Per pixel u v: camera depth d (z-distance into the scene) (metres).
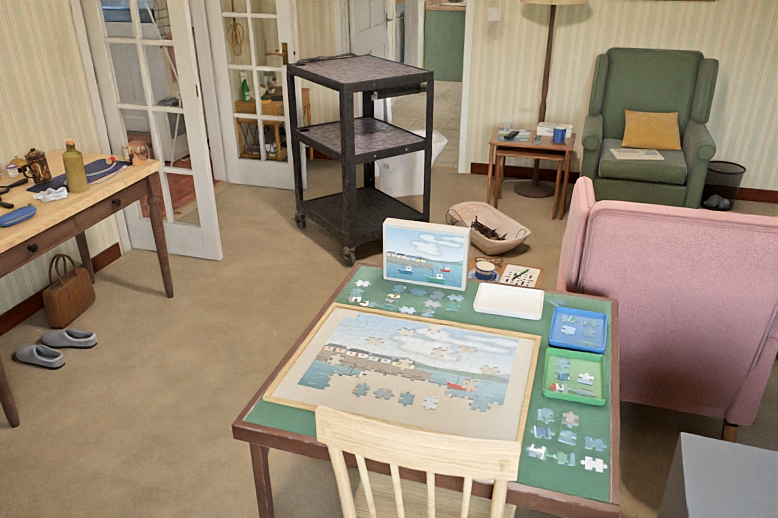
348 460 1.418
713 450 1.208
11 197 2.691
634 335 2.179
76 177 2.698
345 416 1.242
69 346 3.004
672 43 4.309
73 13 3.264
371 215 3.904
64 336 2.988
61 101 3.284
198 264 3.764
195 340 3.064
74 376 2.821
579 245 2.116
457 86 8.014
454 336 1.785
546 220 4.303
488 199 4.402
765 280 1.916
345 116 3.270
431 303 1.959
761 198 4.551
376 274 2.132
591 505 1.270
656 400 2.333
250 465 2.344
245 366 2.878
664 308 2.091
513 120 4.849
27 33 3.035
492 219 4.070
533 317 1.869
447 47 8.106
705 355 2.149
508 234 3.922
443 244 1.979
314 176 5.103
